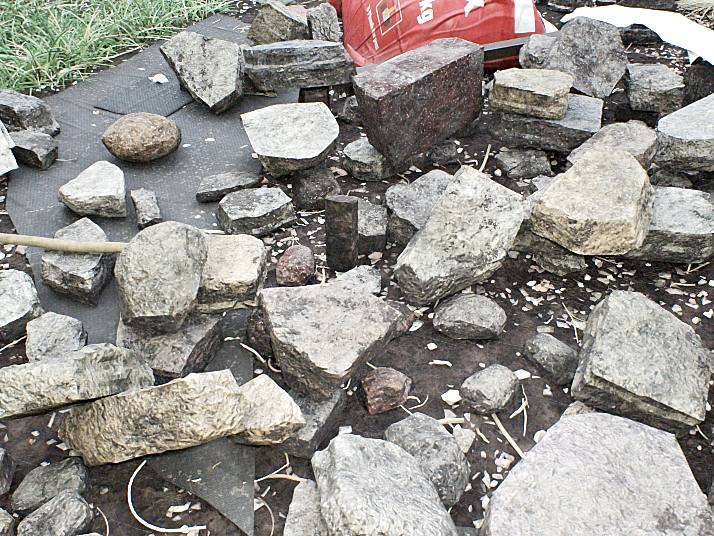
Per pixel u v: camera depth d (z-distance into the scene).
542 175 0.907
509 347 0.688
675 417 0.550
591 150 0.744
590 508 0.464
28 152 0.932
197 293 0.646
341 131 1.043
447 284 0.694
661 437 0.517
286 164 0.857
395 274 0.707
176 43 1.073
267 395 0.567
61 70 1.211
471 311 0.693
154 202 0.826
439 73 0.876
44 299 0.735
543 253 0.763
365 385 0.623
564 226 0.686
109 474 0.569
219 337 0.670
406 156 0.901
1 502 0.552
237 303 0.657
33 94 1.147
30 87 1.151
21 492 0.543
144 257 0.620
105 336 0.691
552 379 0.649
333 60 1.002
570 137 0.920
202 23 1.398
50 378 0.495
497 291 0.756
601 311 0.619
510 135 0.947
